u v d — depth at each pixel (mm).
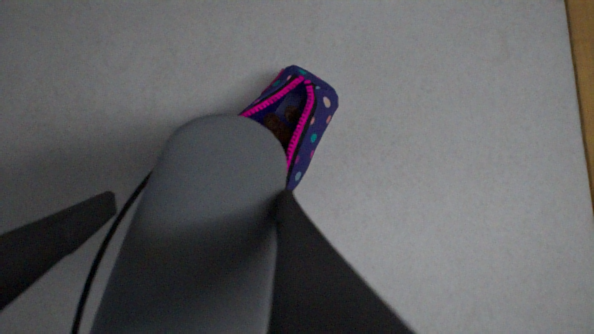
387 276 383
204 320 128
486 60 394
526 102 389
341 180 392
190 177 153
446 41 397
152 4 416
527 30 394
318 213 391
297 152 311
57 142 410
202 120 171
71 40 418
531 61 392
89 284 149
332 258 98
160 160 163
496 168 386
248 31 409
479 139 388
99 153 407
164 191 151
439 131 391
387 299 381
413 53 398
